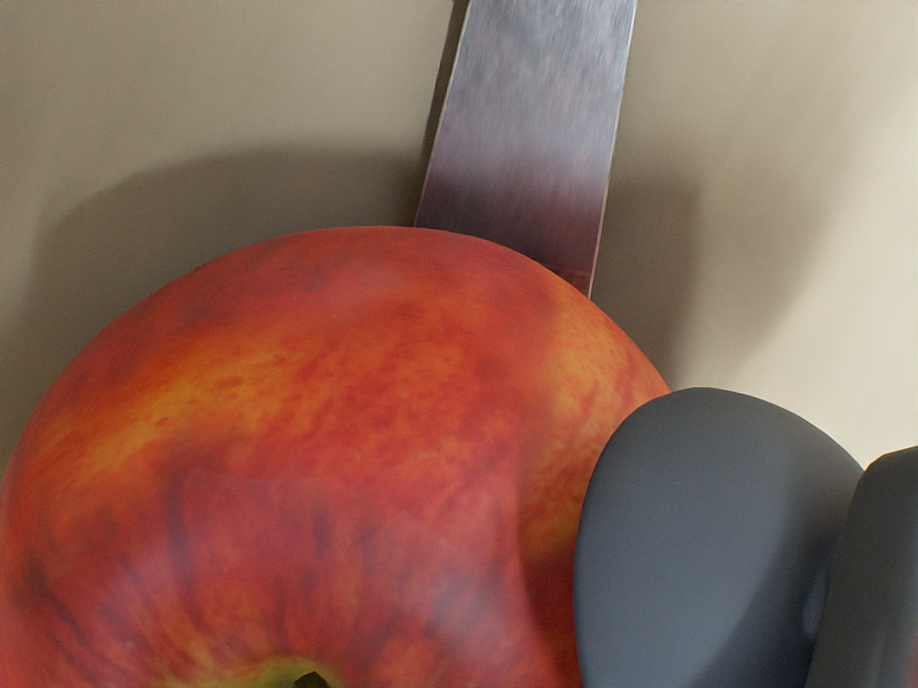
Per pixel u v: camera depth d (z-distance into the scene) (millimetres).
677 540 139
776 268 201
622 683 137
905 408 205
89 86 200
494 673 154
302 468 153
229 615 155
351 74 197
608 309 204
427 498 152
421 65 196
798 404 206
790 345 204
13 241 207
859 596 131
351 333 160
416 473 153
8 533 166
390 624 153
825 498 146
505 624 153
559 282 178
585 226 197
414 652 153
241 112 200
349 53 197
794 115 195
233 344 161
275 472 153
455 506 153
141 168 203
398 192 202
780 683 137
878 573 132
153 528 155
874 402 205
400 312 162
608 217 201
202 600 155
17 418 215
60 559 159
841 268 200
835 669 128
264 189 203
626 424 149
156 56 198
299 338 160
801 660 139
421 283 166
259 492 153
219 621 156
